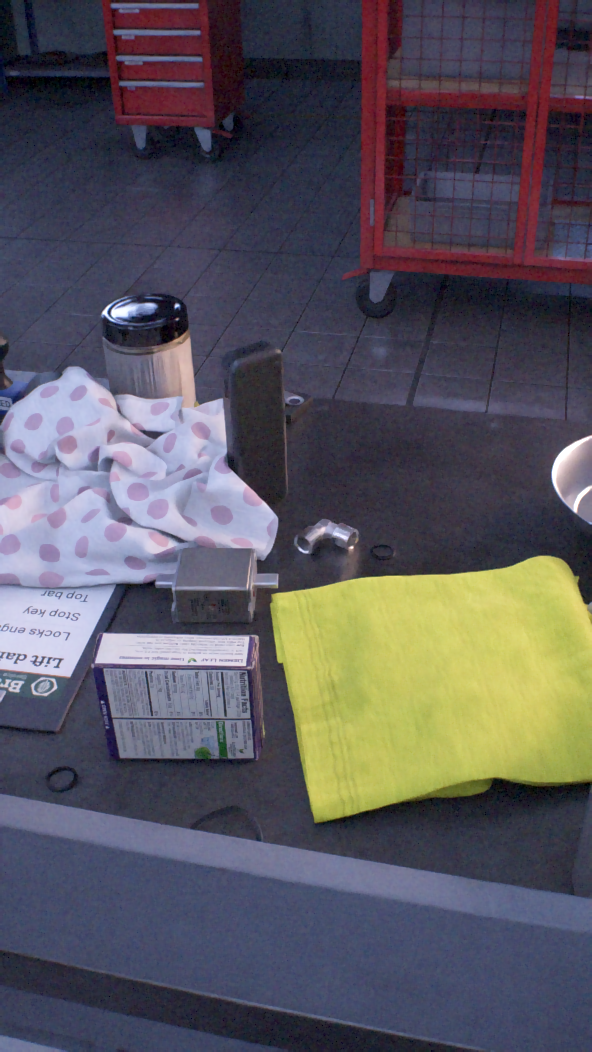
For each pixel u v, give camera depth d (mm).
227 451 743
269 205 3885
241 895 411
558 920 379
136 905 433
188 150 4520
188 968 454
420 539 742
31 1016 564
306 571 715
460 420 878
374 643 630
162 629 669
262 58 5576
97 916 446
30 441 808
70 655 646
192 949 444
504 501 778
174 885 418
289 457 836
